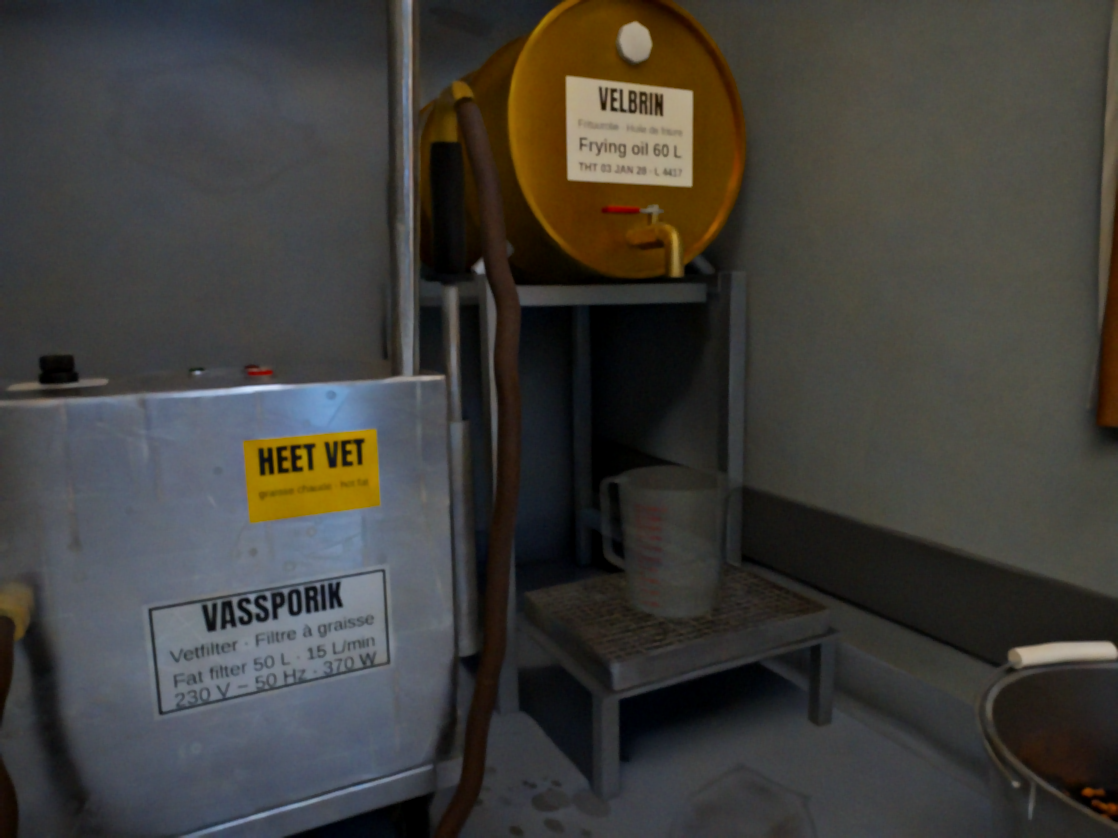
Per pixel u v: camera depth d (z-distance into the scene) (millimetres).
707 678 1220
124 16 1302
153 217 1358
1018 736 677
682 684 1202
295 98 1434
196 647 654
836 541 1108
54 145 1282
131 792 646
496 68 1086
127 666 633
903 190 977
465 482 840
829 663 1066
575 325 1665
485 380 1056
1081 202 792
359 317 1536
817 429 1142
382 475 706
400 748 748
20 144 1262
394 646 732
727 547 1266
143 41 1318
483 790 952
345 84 1469
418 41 643
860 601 1078
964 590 933
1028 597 862
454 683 765
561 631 1015
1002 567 888
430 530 733
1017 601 874
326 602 698
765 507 1236
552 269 1184
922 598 987
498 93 1033
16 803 502
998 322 881
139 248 1355
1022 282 853
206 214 1394
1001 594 891
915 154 957
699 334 1373
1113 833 484
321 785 718
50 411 586
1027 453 864
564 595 1118
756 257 1226
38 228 1287
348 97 1474
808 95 1103
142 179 1343
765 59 1172
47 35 1259
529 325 1700
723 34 1251
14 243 1275
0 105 1244
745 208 1239
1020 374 863
